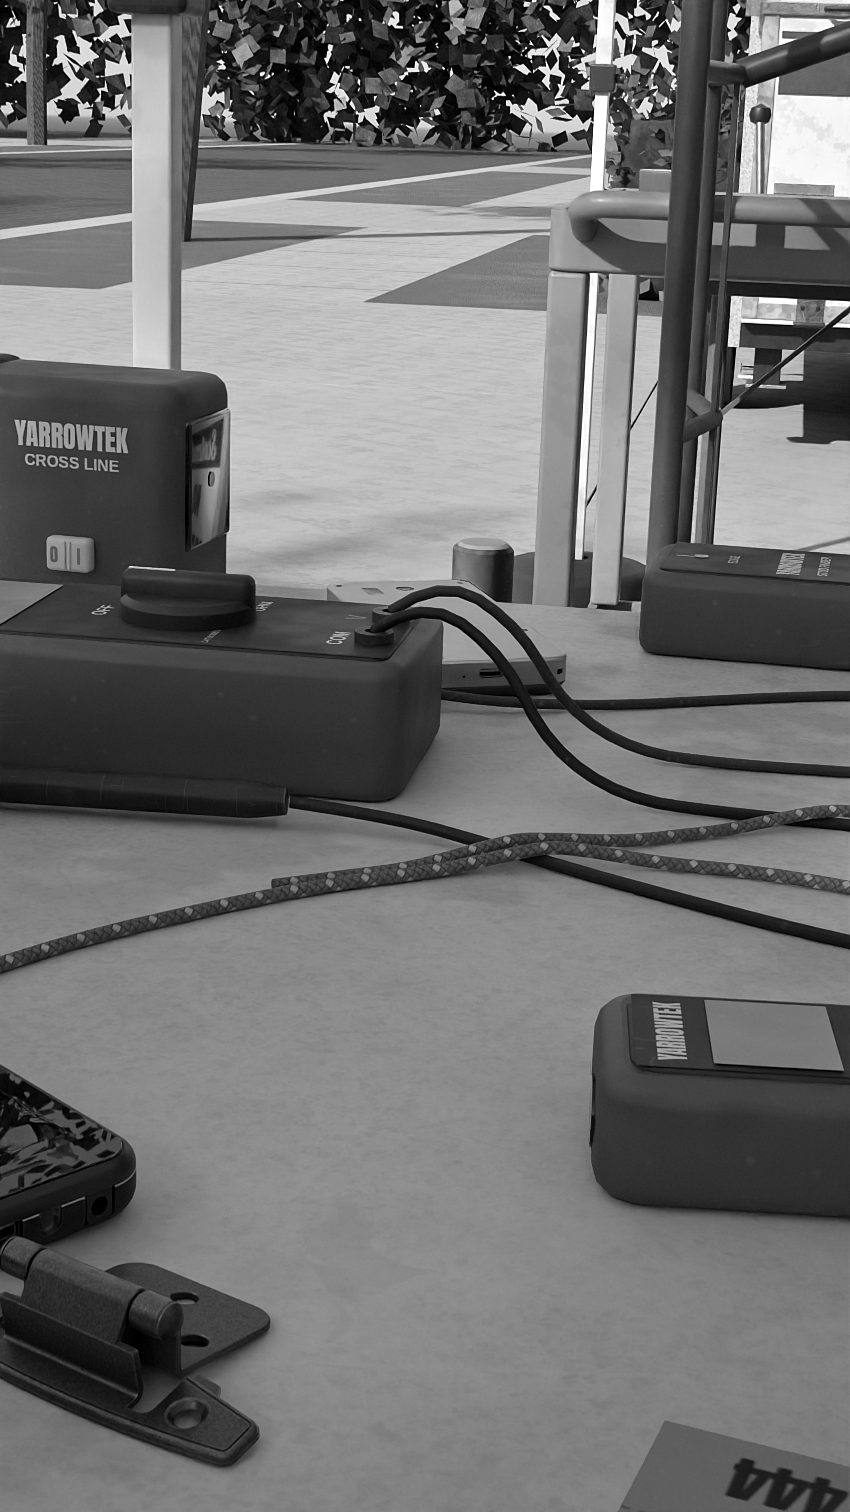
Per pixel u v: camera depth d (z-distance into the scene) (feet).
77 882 1.834
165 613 2.119
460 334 31.341
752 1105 1.287
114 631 2.112
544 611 2.903
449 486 18.490
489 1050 1.533
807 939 1.763
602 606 10.909
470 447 20.703
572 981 1.661
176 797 1.977
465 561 5.385
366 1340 1.166
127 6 4.050
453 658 2.439
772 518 17.514
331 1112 1.429
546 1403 1.114
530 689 2.466
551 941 1.740
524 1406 1.111
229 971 1.657
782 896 1.860
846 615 2.609
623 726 2.365
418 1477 1.050
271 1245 1.260
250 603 2.162
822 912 1.825
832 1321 1.200
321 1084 1.470
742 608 2.635
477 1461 1.064
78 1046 1.516
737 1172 1.298
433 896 1.831
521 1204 1.317
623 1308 1.206
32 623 2.133
